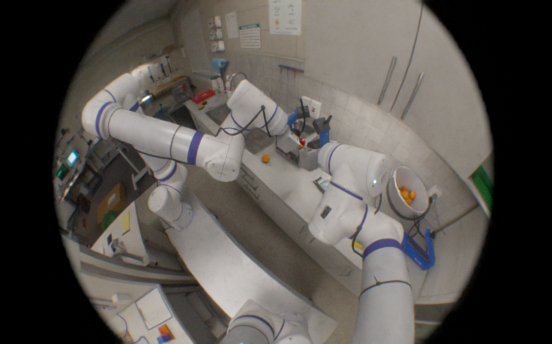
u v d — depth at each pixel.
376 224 0.267
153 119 0.305
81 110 1.037
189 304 0.743
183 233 0.785
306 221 0.705
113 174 2.084
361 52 0.318
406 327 0.057
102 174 1.962
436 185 0.488
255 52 1.022
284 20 0.642
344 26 0.290
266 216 1.643
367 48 0.293
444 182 0.435
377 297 0.125
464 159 0.181
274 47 0.861
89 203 1.524
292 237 1.279
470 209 0.278
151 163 0.566
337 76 0.445
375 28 0.225
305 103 0.968
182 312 0.598
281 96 1.150
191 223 0.829
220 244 0.760
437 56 0.129
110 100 0.242
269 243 1.458
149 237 0.919
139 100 2.227
